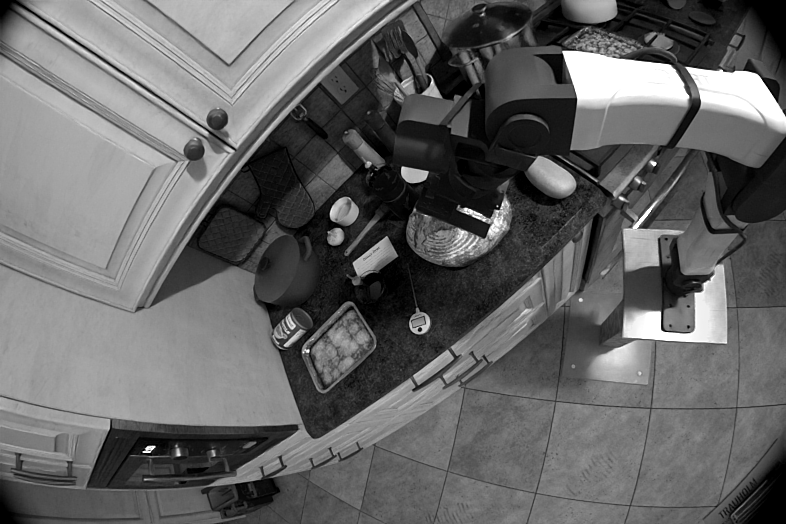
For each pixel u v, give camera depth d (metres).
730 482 0.458
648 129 0.141
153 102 0.308
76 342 0.354
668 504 0.604
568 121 0.157
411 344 0.631
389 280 0.727
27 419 0.209
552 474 0.967
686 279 0.308
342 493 1.456
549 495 0.930
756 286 0.661
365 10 0.356
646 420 0.830
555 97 0.144
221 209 0.783
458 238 0.563
